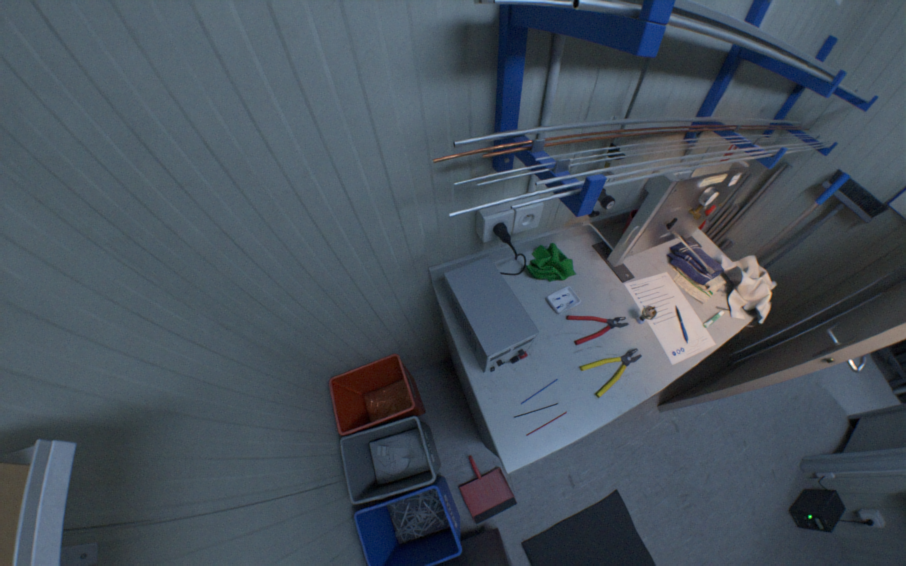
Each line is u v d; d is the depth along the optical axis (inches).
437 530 38.51
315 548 22.69
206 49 8.24
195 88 9.29
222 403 20.27
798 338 34.87
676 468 43.45
